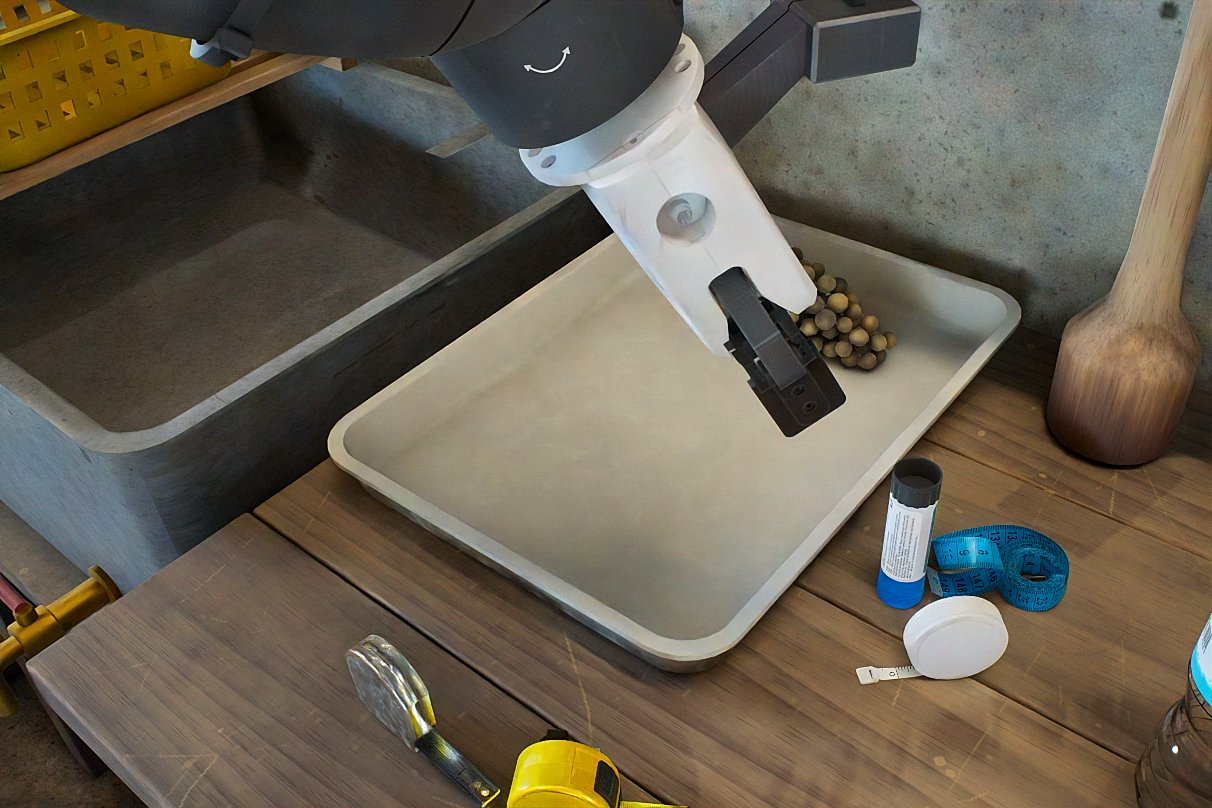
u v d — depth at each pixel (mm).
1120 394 688
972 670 605
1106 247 796
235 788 583
